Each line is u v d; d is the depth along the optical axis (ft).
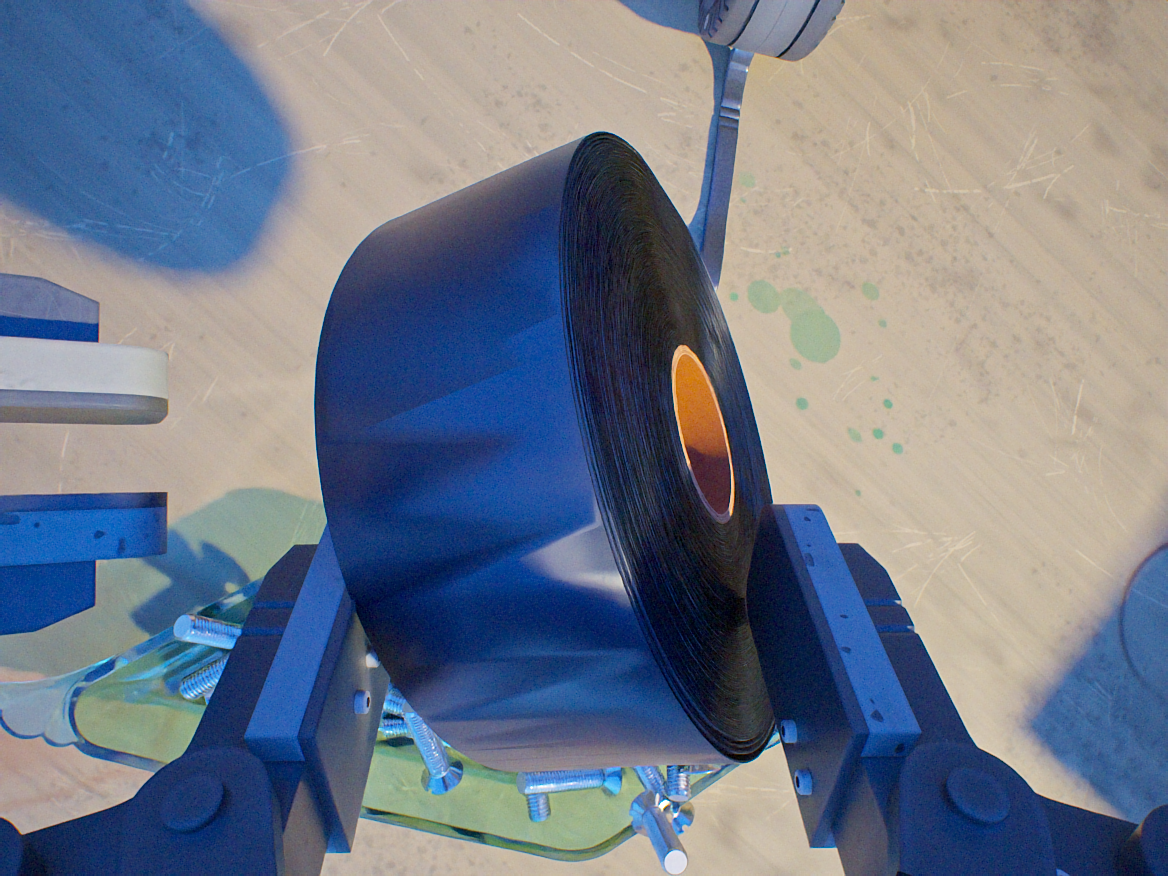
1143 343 0.995
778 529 0.315
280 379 0.854
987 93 0.982
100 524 0.242
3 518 0.229
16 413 0.254
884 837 0.225
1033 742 0.951
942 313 0.960
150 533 0.253
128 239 0.839
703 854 0.892
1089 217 0.993
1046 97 0.992
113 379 0.246
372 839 0.845
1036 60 0.993
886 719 0.239
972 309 0.966
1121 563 0.977
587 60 0.915
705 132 0.930
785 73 0.947
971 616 0.948
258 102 0.863
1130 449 0.986
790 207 0.940
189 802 0.206
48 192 0.831
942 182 0.968
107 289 0.834
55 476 0.819
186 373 0.841
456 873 0.855
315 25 0.875
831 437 0.934
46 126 0.833
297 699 0.243
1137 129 1.007
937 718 0.254
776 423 0.926
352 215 0.871
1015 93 0.987
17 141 0.829
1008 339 0.971
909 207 0.961
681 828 0.810
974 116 0.978
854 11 0.963
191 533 0.835
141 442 0.832
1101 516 0.977
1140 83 1.011
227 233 0.853
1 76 0.830
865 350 0.945
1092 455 0.979
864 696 0.246
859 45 0.961
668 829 0.723
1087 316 0.986
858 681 0.251
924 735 0.249
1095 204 0.995
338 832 0.265
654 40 0.927
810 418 0.932
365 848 0.844
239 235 0.855
